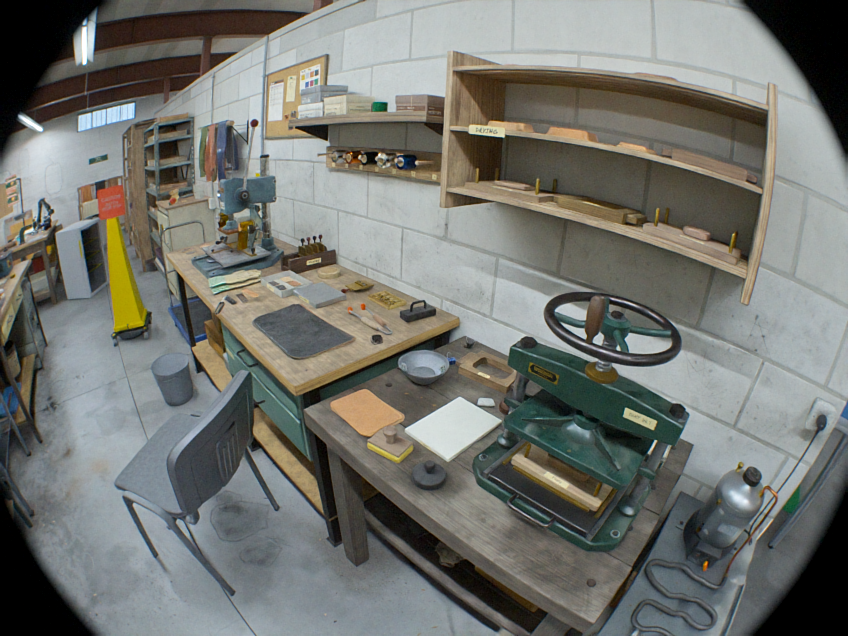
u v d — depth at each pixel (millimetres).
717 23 568
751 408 824
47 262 3185
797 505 1144
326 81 1670
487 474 854
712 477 945
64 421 1849
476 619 1221
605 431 785
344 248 1937
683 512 948
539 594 624
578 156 1023
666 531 896
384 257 1745
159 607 1038
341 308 1546
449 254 1482
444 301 1569
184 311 2357
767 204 520
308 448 1288
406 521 1345
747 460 848
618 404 698
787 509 1197
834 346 599
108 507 1408
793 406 718
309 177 1993
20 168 4276
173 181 3763
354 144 1671
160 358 2247
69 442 1706
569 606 585
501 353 1421
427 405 1148
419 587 1357
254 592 1239
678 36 669
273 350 1250
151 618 975
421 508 820
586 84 850
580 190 1055
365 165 1532
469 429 1044
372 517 1356
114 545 1228
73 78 3127
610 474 683
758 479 700
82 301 3512
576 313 1185
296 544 1494
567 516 735
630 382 715
